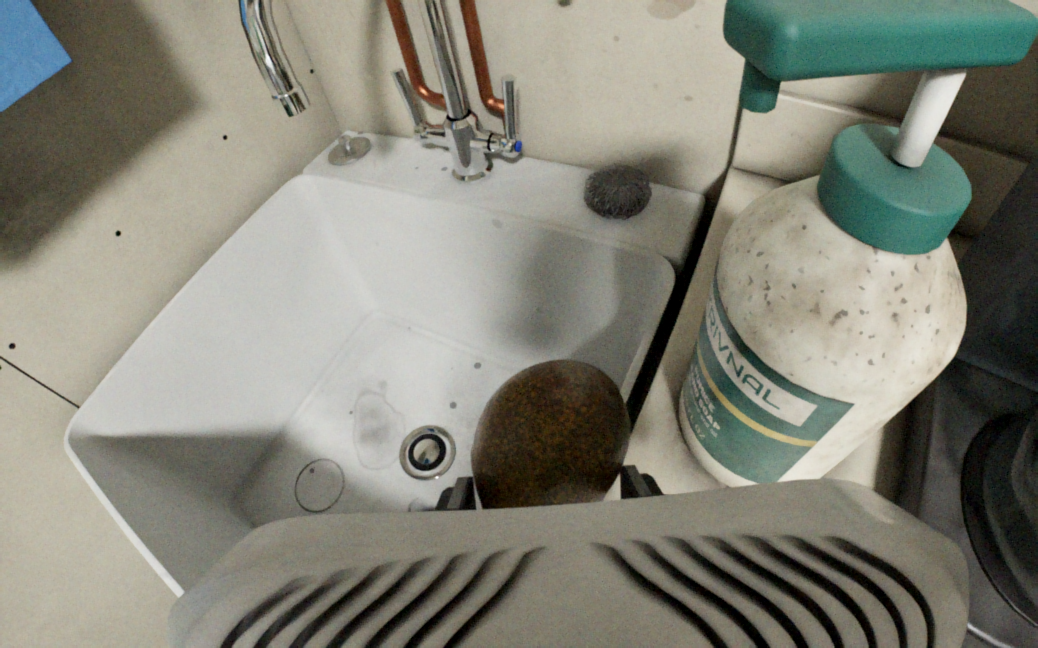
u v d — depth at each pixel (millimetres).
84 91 378
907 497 226
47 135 361
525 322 660
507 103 465
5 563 400
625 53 422
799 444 195
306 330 749
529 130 558
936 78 105
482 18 460
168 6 420
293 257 687
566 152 559
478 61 476
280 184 658
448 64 456
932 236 125
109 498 381
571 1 403
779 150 405
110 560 536
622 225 489
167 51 441
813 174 404
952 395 239
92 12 354
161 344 529
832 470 266
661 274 459
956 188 122
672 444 296
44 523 442
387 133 682
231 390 643
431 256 651
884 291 139
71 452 415
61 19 332
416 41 521
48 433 435
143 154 461
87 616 509
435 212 573
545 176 555
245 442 686
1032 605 162
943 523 200
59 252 407
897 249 133
